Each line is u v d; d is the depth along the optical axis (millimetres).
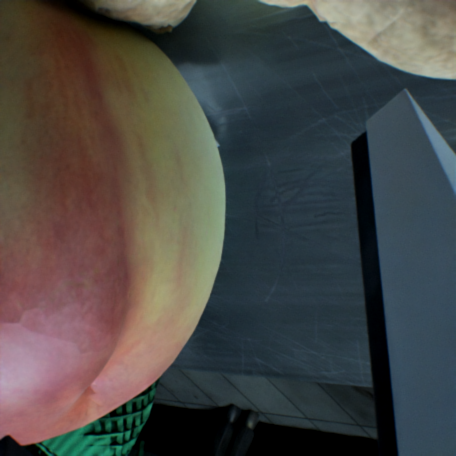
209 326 412
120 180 215
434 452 63
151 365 242
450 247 72
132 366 239
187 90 244
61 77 211
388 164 82
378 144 85
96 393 244
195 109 243
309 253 327
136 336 231
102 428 406
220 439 3398
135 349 234
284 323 376
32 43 214
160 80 234
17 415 225
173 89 237
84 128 210
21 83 211
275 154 293
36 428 235
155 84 231
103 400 246
